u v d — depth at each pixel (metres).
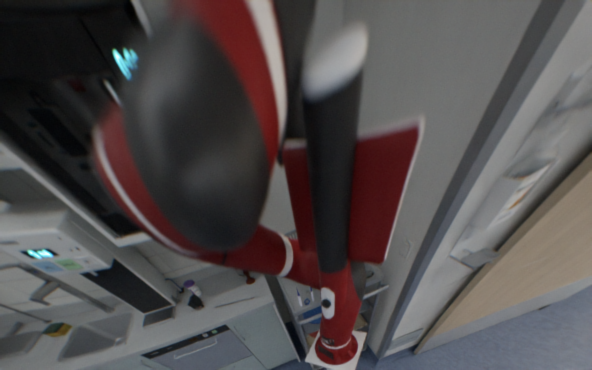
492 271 0.946
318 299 0.986
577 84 0.544
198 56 0.169
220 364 1.466
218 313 1.143
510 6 0.517
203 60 0.170
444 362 1.605
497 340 1.624
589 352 1.478
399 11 0.713
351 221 0.354
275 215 1.239
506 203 0.660
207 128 0.171
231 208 0.195
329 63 0.233
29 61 0.623
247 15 0.190
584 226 0.928
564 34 0.495
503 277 1.035
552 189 0.786
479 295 1.111
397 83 0.742
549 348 1.528
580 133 0.668
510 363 1.514
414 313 1.156
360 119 0.926
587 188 0.751
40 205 0.948
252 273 1.304
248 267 0.418
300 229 0.432
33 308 1.319
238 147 0.185
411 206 0.777
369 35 0.819
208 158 0.174
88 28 0.609
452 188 0.636
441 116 0.635
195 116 0.168
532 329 1.622
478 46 0.559
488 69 0.546
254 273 1.299
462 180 0.611
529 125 0.584
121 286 1.089
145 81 0.166
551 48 0.499
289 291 1.072
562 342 1.537
